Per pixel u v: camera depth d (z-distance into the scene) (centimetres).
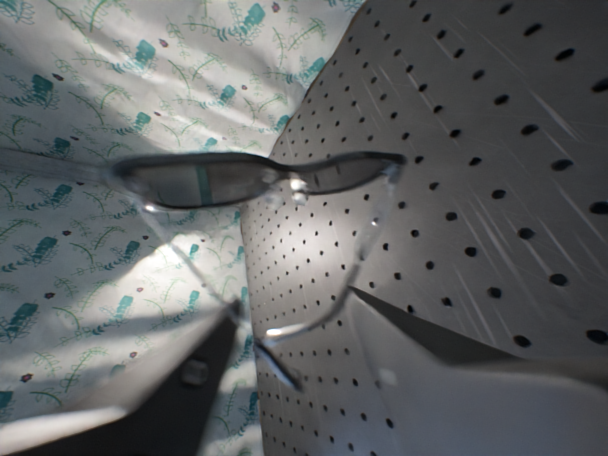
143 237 64.7
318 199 48.5
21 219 51.1
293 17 41.6
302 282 50.9
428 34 31.1
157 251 65.3
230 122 59.3
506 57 23.8
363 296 8.0
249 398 63.0
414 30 32.9
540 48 21.7
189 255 70.5
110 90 45.8
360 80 41.1
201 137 61.4
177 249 6.3
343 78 45.1
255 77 49.6
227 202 11.6
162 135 58.2
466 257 25.2
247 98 54.6
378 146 36.6
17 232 49.7
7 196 51.6
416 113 31.6
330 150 46.6
